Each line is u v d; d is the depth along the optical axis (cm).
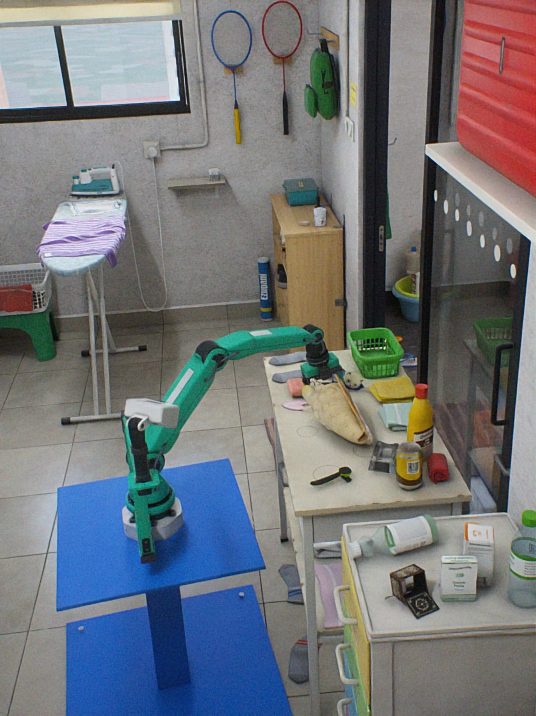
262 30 447.1
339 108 404.7
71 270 355.4
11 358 484.9
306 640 276.9
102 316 424.4
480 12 132.2
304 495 218.0
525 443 196.6
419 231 507.4
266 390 433.0
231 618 286.4
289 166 483.1
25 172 472.1
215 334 499.8
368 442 233.2
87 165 473.1
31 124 461.3
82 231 404.0
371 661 174.7
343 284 440.3
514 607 177.2
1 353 491.8
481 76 133.5
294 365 285.7
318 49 406.5
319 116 472.5
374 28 345.6
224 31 446.1
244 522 239.2
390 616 176.2
